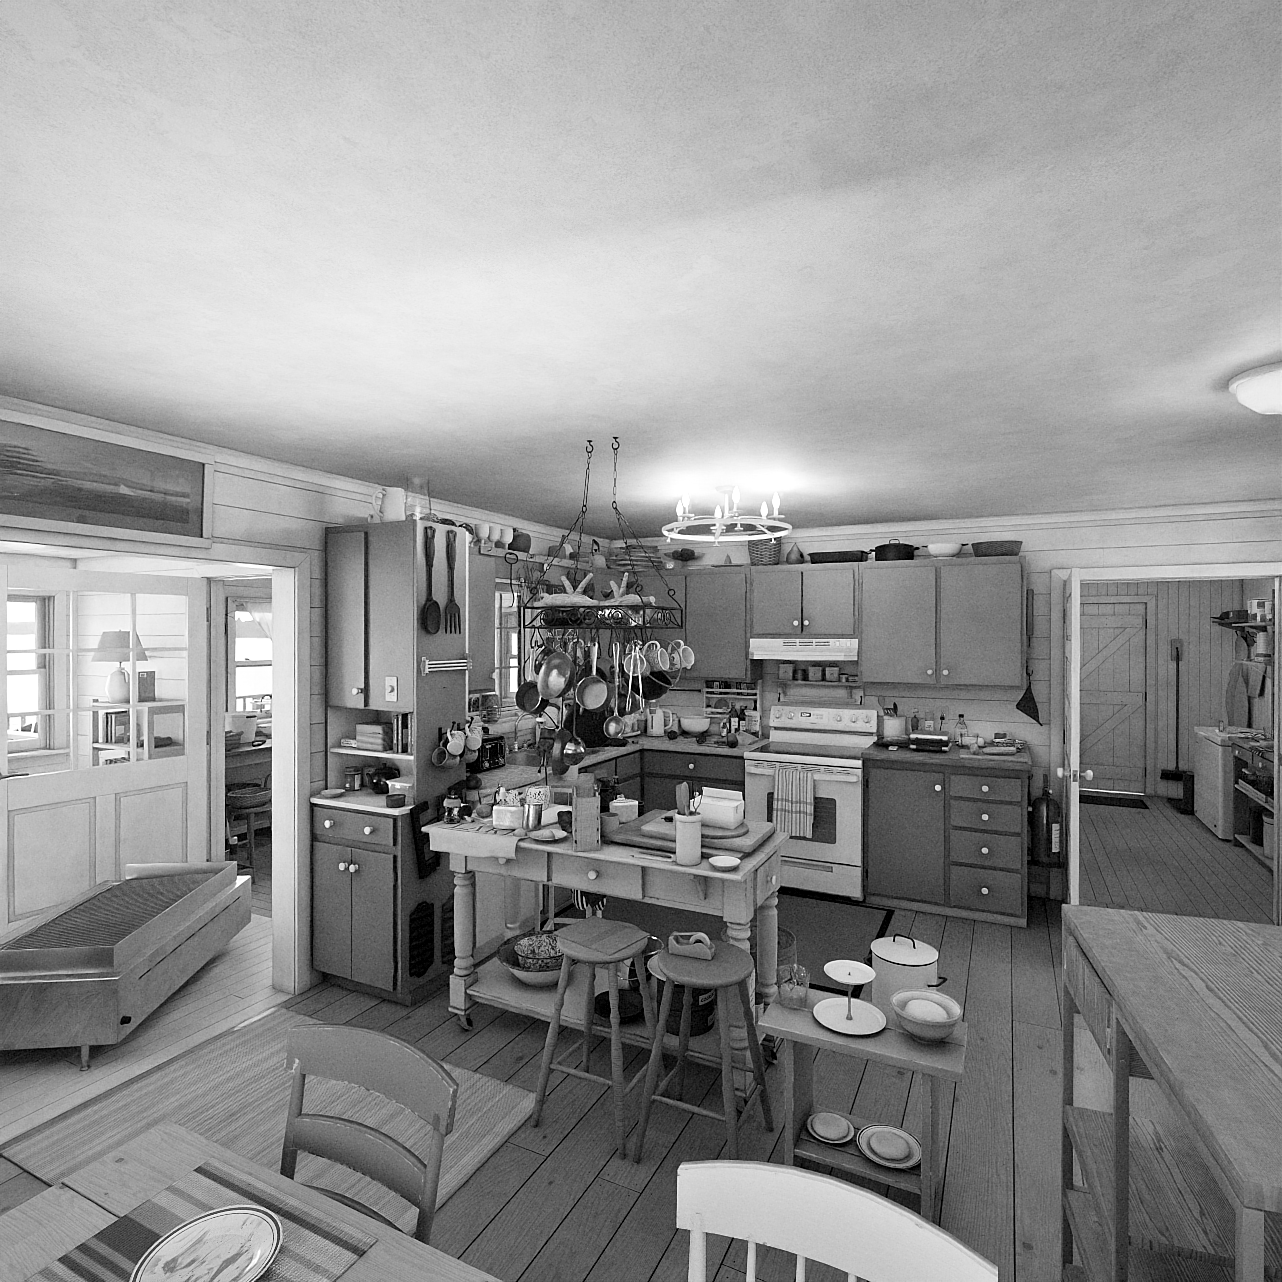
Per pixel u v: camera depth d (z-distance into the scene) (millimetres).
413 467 3474
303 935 3477
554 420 2705
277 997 3429
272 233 1444
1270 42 975
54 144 1182
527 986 3123
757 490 4014
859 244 1481
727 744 5082
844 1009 2343
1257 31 957
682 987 2740
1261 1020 1355
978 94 1069
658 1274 1949
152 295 1710
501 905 3876
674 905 2679
